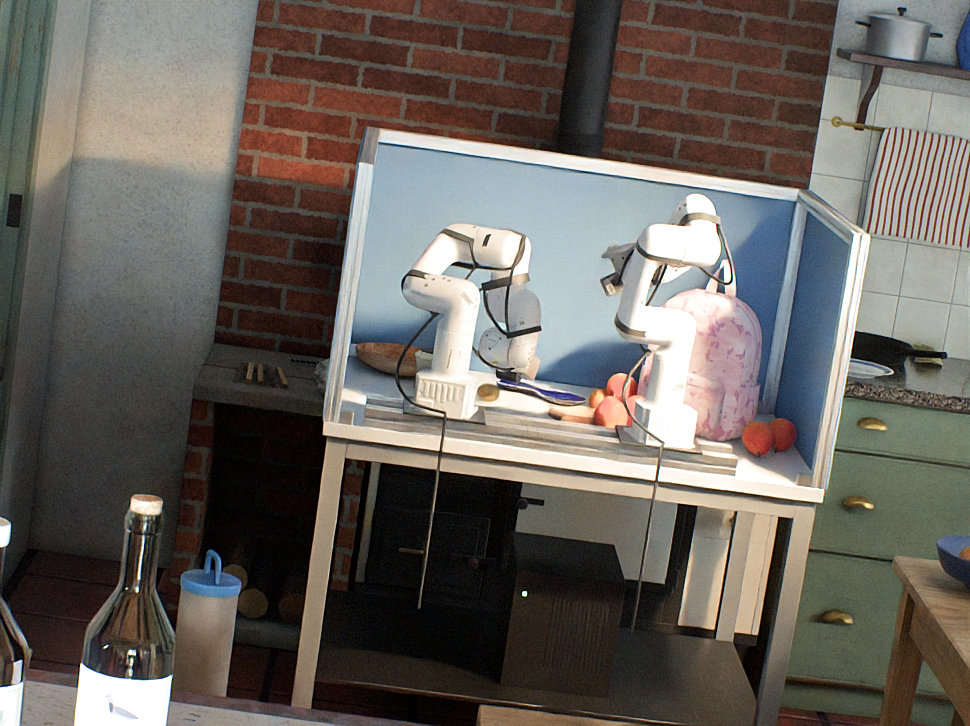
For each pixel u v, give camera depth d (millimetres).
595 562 5778
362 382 5863
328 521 5427
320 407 6344
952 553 5045
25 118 5974
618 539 6424
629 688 5779
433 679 5636
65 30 6325
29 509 6956
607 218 6145
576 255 6160
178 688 2864
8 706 1962
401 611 6134
